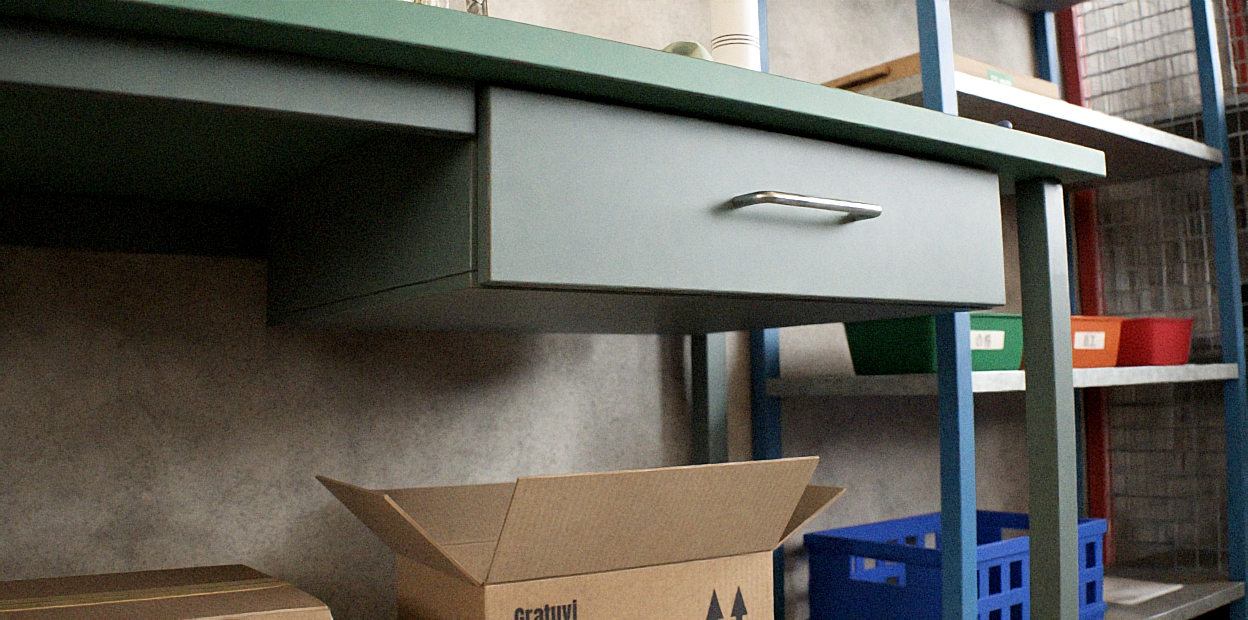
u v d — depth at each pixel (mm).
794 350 1782
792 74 1842
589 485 944
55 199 1096
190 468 1205
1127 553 2307
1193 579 1912
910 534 1808
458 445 1411
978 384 1403
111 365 1164
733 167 858
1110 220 2430
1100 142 1758
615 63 749
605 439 1547
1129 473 2189
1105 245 2405
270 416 1268
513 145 741
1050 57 2275
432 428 1392
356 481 1324
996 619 1683
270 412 1269
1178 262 2118
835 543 1614
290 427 1281
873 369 1602
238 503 1234
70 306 1143
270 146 920
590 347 1547
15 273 1111
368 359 1350
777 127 897
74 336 1143
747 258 857
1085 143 1767
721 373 1602
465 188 747
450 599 1031
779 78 842
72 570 1115
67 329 1139
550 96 763
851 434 1844
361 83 689
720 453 1587
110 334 1167
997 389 1427
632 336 1592
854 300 939
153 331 1196
